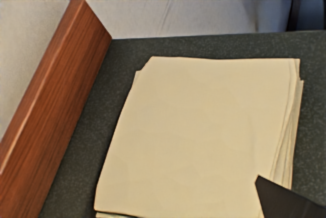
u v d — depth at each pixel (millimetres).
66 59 472
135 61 511
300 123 390
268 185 62
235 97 385
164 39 512
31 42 476
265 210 59
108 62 528
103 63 530
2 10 440
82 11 493
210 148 366
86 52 502
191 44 492
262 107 369
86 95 504
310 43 431
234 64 405
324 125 380
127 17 640
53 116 457
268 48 448
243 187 337
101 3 584
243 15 1105
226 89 393
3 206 403
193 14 841
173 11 768
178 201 352
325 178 356
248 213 325
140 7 671
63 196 446
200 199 346
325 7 1081
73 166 462
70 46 477
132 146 399
